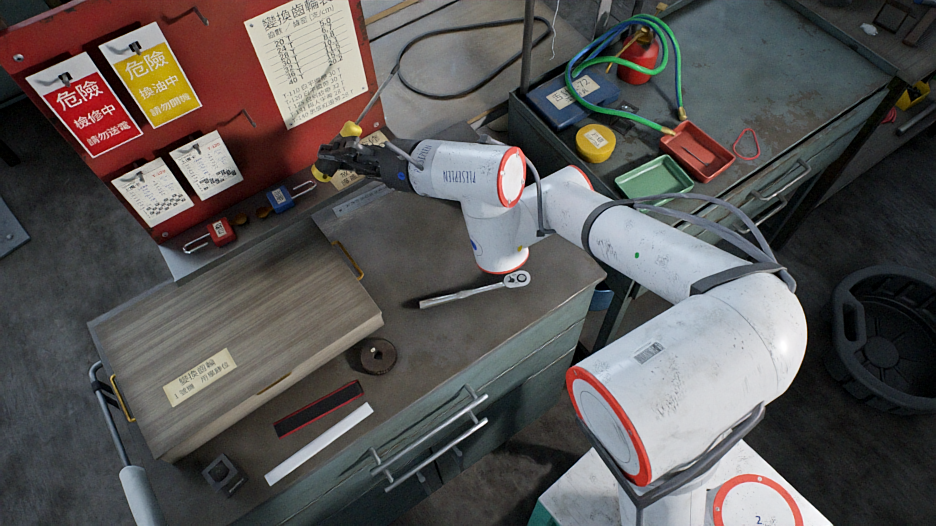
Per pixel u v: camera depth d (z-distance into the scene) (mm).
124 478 1023
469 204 825
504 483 1753
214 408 946
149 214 927
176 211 954
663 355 514
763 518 808
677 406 496
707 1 1476
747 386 513
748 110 1300
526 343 1160
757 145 1250
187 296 1044
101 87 746
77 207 2286
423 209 1198
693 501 607
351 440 981
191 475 961
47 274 2145
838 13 1516
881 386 1696
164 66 775
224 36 816
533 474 1763
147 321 1023
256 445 981
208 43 810
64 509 1751
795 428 1803
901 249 2089
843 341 1765
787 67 1359
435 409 1129
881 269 1876
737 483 831
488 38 1467
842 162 1692
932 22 1482
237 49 841
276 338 1001
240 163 992
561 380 1581
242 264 1072
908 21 1495
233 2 789
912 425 1795
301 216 1030
